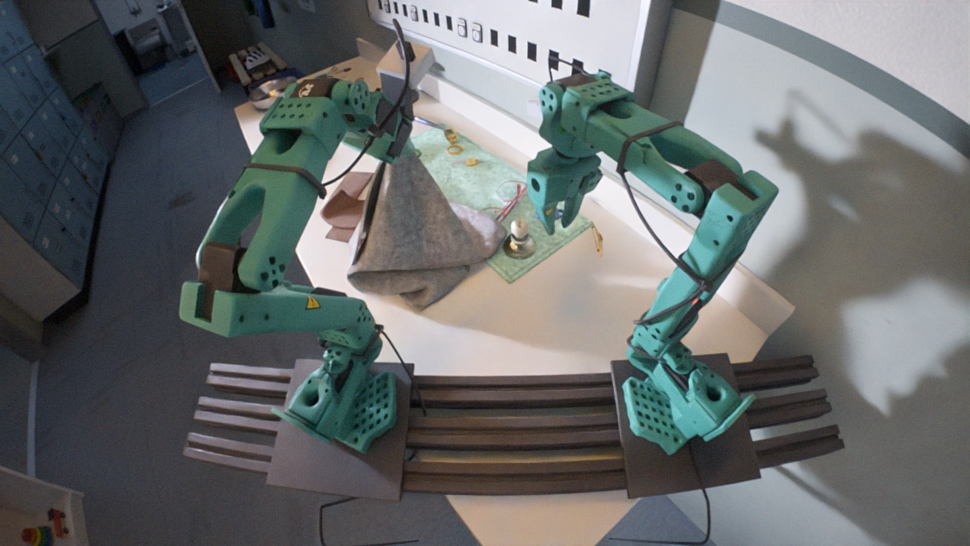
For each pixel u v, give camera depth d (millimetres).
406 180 424
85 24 2274
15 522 667
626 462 330
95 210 1964
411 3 641
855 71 230
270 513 1033
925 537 317
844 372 376
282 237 191
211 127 2741
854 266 316
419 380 393
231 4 3299
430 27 641
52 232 1383
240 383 385
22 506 717
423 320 475
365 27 970
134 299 1590
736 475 312
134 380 1303
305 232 579
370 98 253
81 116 2131
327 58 1446
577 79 277
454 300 493
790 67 277
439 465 338
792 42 262
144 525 936
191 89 3487
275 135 220
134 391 1270
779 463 319
